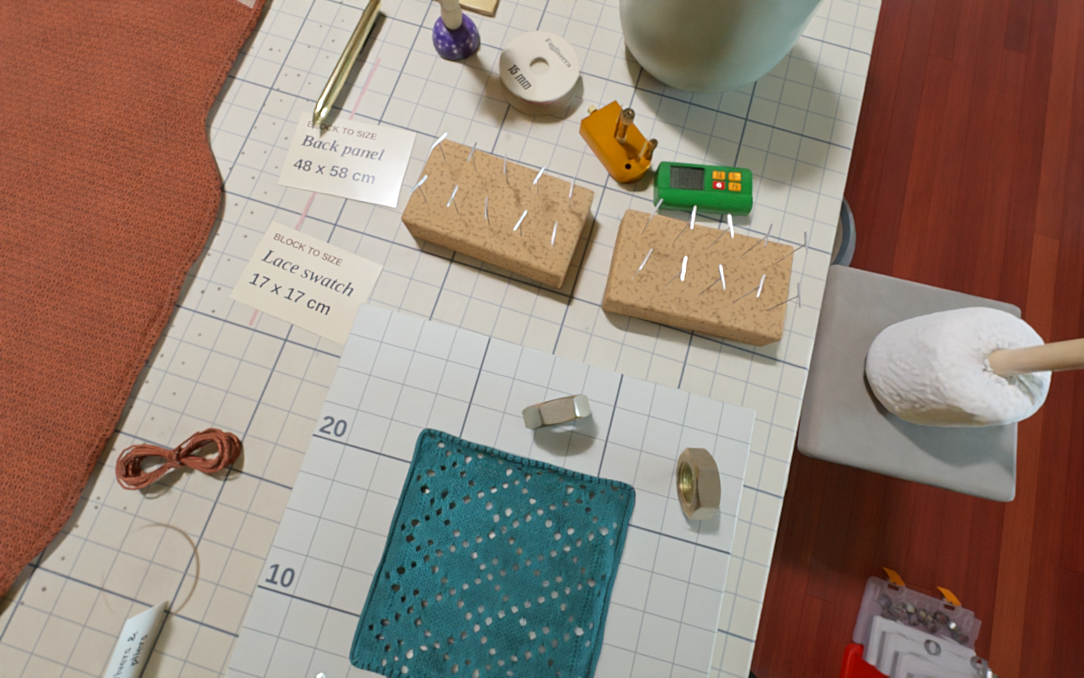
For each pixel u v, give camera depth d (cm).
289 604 27.6
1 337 31.7
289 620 27.5
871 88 130.5
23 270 32.7
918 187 124.8
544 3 38.7
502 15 38.4
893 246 121.3
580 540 28.7
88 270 32.8
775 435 32.1
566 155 36.0
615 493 28.7
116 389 31.3
